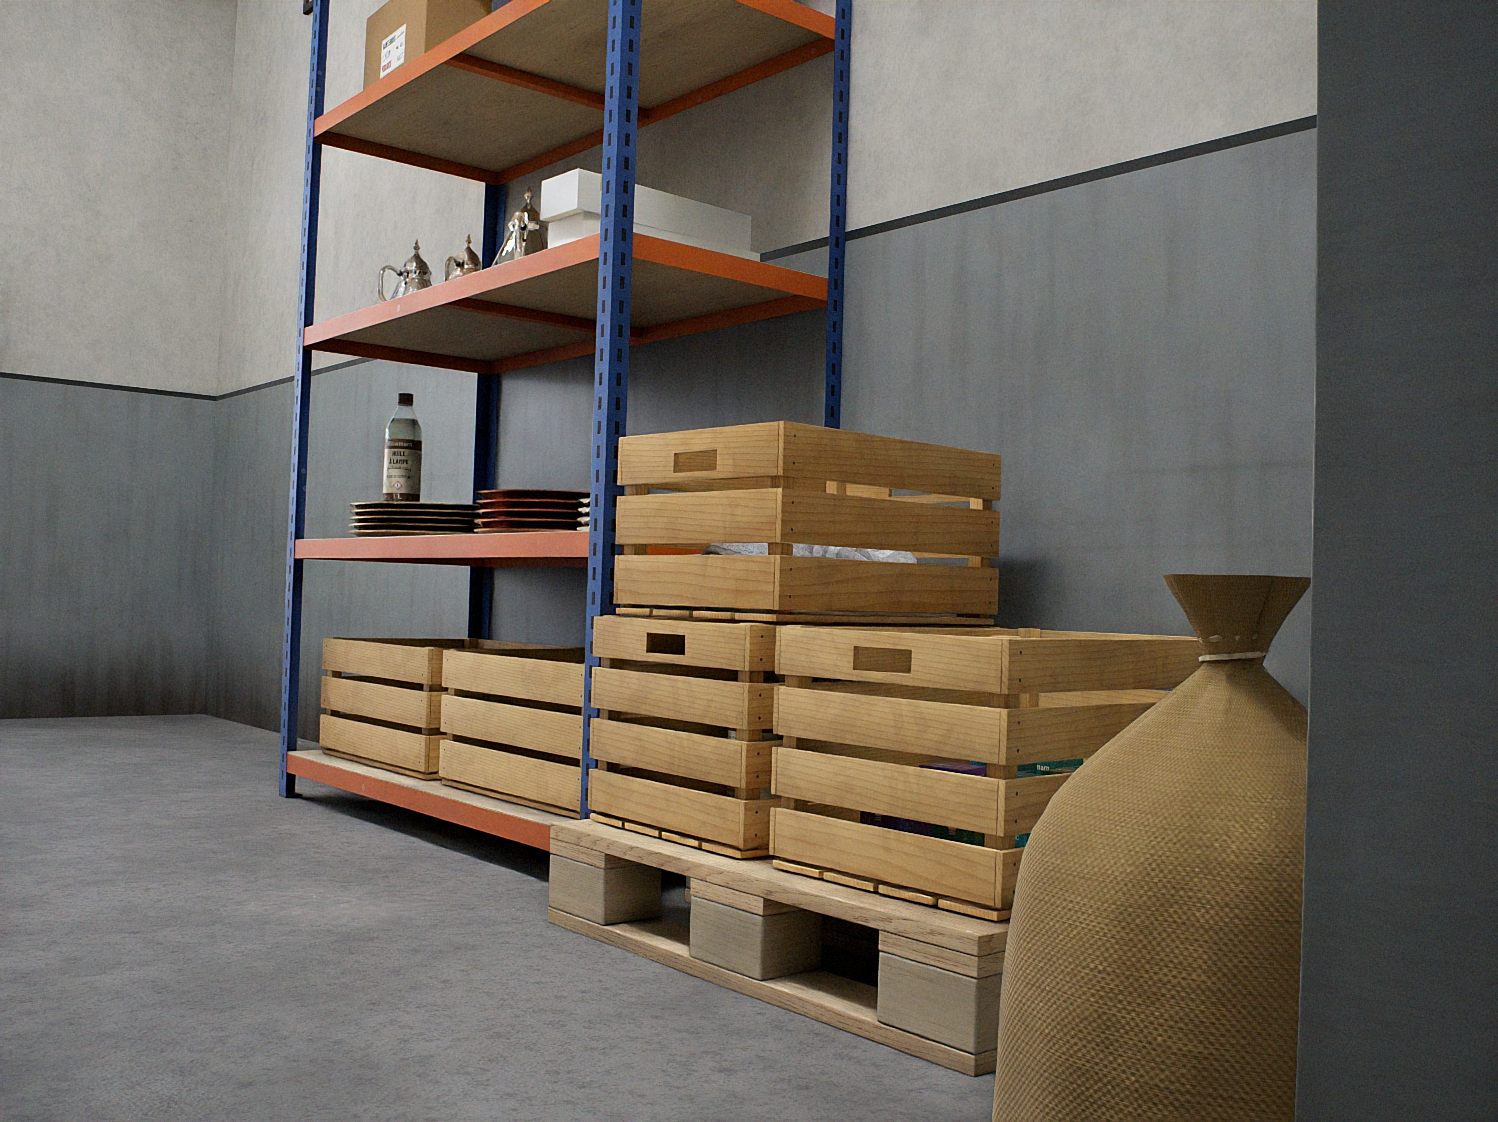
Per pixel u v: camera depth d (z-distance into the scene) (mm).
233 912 1979
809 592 1799
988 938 1400
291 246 4466
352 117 3054
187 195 4869
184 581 4867
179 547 4856
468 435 3514
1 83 4468
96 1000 1535
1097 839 867
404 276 3074
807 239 2570
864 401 2439
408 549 2650
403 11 2991
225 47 4952
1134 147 2031
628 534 1987
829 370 2462
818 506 1810
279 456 4463
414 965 1738
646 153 2974
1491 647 568
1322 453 628
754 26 2507
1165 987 809
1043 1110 863
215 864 2311
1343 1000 609
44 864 2250
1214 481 1911
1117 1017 823
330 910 2016
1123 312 2035
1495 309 572
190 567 4881
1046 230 2149
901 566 1924
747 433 1815
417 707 2719
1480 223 577
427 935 1892
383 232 3946
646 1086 1336
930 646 1525
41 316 4557
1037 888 894
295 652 3107
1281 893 791
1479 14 580
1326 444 627
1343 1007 609
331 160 4253
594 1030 1504
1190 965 803
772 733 1869
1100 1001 831
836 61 2474
